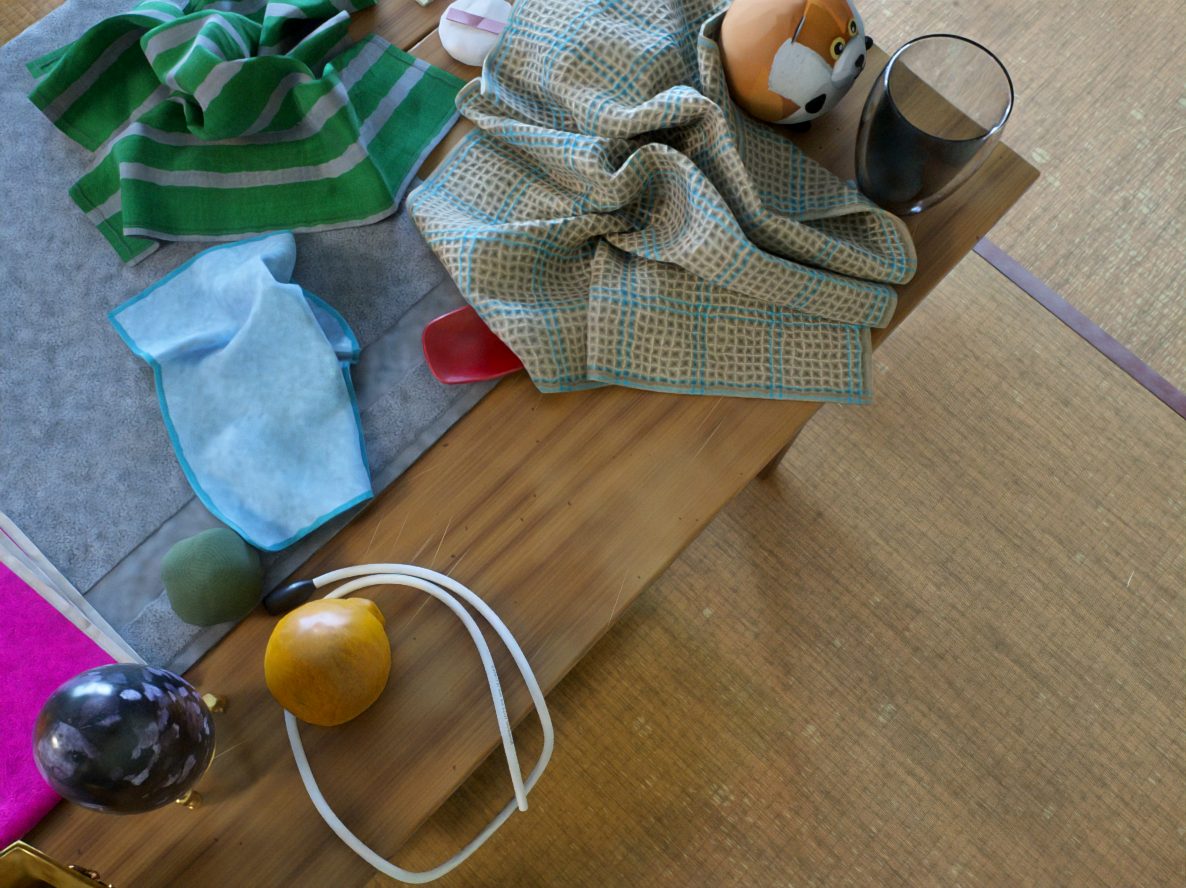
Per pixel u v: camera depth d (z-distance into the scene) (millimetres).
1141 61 1711
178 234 745
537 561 697
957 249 784
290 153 778
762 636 1394
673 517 711
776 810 1327
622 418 731
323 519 680
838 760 1350
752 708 1364
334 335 728
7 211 754
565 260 755
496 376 714
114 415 711
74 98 771
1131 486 1482
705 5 809
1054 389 1523
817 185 779
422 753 656
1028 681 1392
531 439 723
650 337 731
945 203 796
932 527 1451
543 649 680
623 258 761
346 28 799
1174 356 1549
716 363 744
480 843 697
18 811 621
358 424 714
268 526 689
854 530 1444
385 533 698
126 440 706
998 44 1708
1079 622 1419
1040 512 1465
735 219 709
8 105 781
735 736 1353
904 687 1382
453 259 721
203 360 717
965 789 1346
